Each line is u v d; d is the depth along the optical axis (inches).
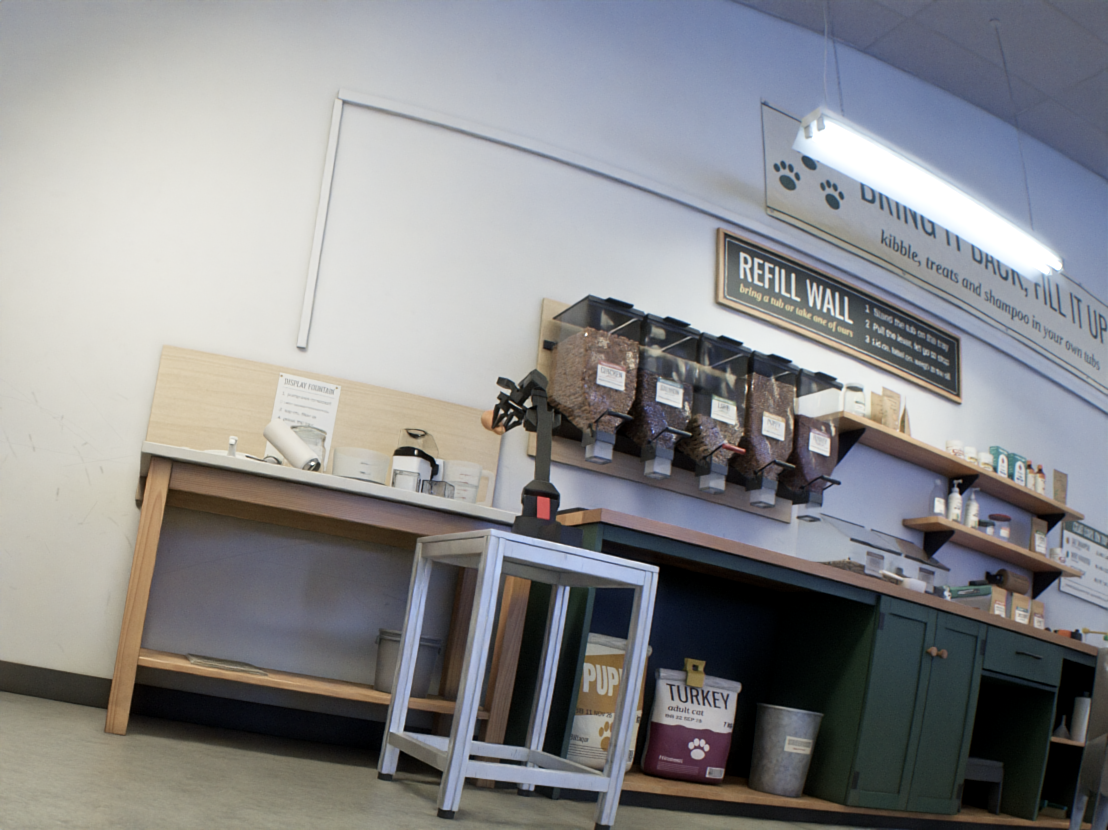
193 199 121.71
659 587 126.55
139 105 120.98
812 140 104.64
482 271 124.75
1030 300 133.31
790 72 129.06
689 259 127.29
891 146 99.61
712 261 127.62
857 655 108.25
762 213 128.40
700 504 127.63
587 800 104.48
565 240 125.68
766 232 127.30
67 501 121.03
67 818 60.98
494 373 124.99
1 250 119.93
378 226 123.60
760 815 106.49
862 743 104.96
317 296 123.07
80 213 120.63
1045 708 111.26
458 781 81.99
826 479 111.76
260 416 121.79
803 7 123.46
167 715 121.96
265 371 121.77
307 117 122.71
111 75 120.62
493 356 124.96
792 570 104.52
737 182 128.02
